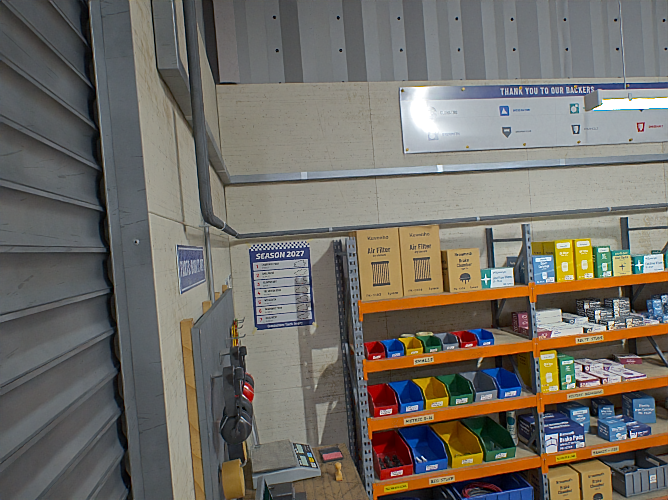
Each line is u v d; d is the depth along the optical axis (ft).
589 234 11.204
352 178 10.165
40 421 1.825
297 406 9.978
